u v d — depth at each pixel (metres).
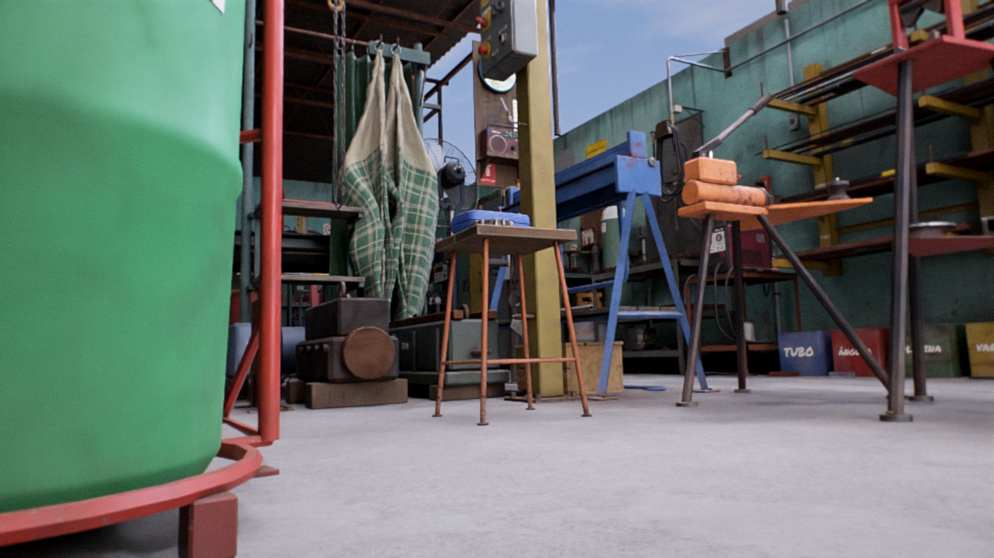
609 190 2.828
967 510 0.663
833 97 3.955
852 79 3.718
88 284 0.529
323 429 1.638
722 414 1.694
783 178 4.393
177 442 0.602
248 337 2.853
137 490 0.523
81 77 0.534
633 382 3.544
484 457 1.107
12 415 0.485
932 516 0.644
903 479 0.822
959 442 1.105
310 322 2.732
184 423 0.611
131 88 0.567
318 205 3.146
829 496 0.743
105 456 0.533
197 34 0.642
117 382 0.544
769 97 2.312
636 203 5.681
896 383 1.441
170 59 0.606
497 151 3.872
